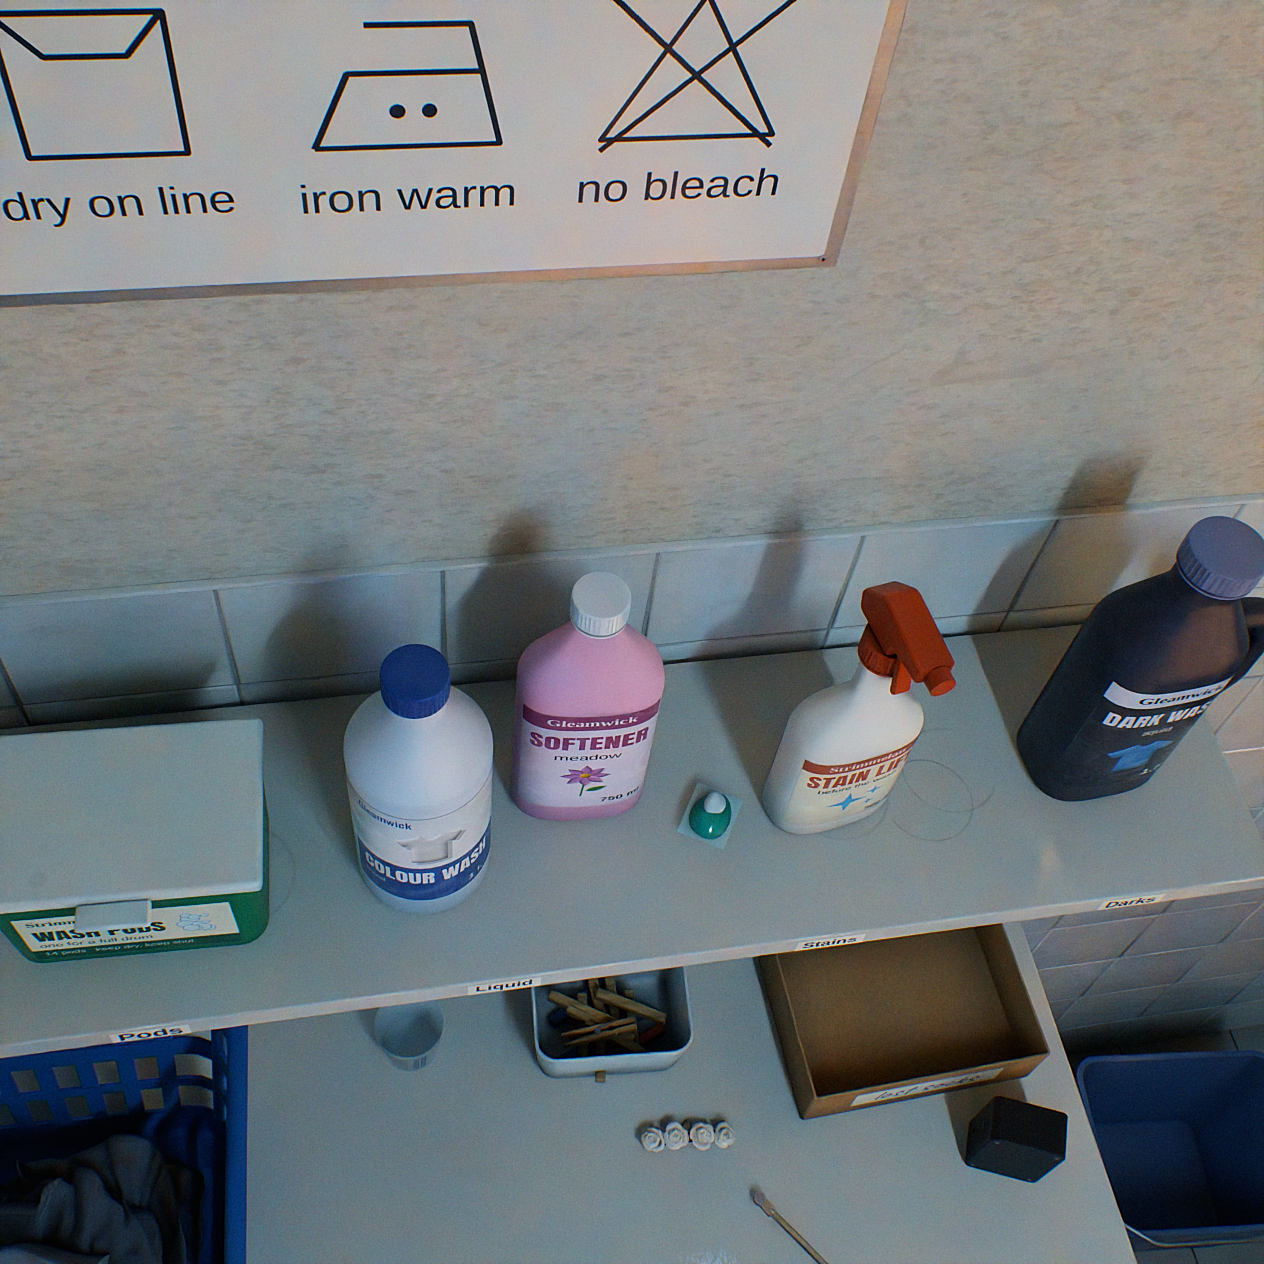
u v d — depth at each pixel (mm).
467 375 865
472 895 1024
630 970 1019
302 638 1047
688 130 740
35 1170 1218
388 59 677
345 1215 1326
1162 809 1118
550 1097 1404
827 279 852
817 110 744
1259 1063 2179
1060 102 774
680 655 1157
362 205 743
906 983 1502
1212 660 968
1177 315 932
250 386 842
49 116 671
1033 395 974
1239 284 918
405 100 697
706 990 1480
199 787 929
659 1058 1376
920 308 886
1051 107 775
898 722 980
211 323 798
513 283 812
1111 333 936
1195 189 844
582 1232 1337
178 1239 1193
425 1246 1318
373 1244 1314
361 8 654
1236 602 949
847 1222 1364
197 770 936
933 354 923
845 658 1170
